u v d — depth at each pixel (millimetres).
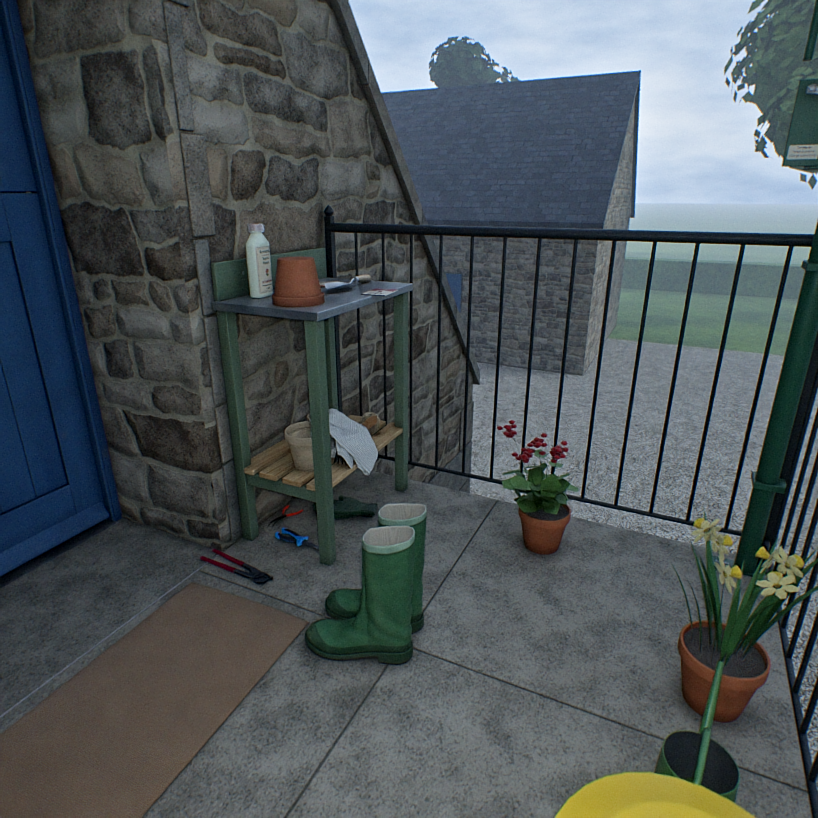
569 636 1528
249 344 1860
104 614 1610
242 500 1903
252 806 1104
